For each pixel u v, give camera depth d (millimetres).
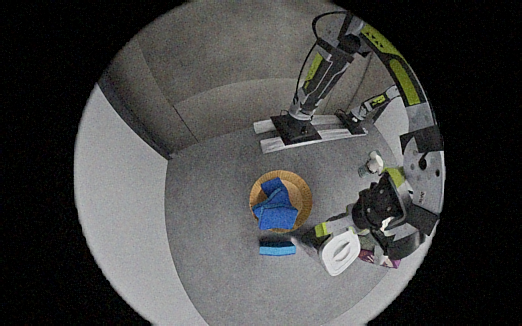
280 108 833
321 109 890
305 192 332
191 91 480
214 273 242
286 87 639
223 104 673
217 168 409
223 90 567
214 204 351
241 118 849
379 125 496
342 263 130
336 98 744
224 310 152
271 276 240
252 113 827
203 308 140
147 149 291
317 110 901
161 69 228
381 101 180
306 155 417
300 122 351
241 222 325
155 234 232
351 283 157
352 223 122
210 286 212
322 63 109
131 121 161
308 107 279
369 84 392
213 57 325
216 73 434
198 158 434
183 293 159
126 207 142
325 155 415
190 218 328
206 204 351
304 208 321
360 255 187
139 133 227
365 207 100
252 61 414
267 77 543
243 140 460
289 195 355
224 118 797
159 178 357
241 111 781
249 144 449
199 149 455
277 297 194
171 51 161
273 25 172
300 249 276
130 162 191
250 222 324
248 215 334
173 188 379
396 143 355
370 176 359
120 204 119
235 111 765
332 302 127
